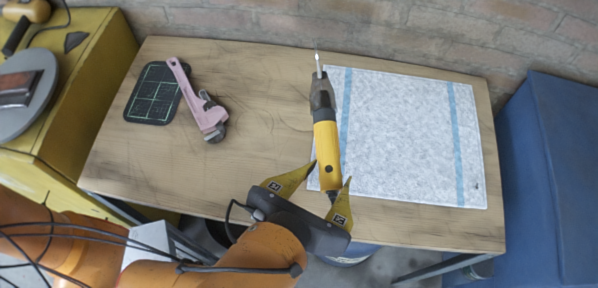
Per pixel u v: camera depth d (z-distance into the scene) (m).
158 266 0.325
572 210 0.519
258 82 0.749
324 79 0.579
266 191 0.416
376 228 0.601
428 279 1.296
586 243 0.488
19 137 0.554
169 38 0.813
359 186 0.634
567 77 0.720
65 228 0.418
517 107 0.727
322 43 0.791
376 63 0.785
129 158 0.651
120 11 0.745
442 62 0.777
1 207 0.309
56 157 0.601
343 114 0.708
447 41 0.717
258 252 0.309
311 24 0.739
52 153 0.587
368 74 0.763
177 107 0.711
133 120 0.691
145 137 0.675
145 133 0.680
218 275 0.279
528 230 0.611
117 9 0.731
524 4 0.577
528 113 0.676
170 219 1.252
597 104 0.643
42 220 0.376
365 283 1.289
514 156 0.718
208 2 0.717
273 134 0.687
